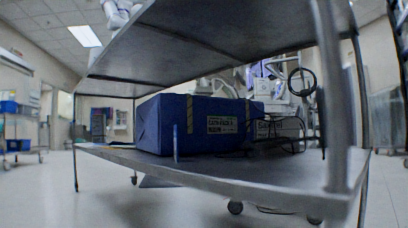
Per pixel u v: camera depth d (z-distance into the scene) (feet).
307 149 2.247
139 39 2.363
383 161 7.556
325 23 0.616
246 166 1.304
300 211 0.667
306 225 2.953
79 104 25.297
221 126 2.305
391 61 10.386
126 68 3.442
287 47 2.610
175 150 1.646
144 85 4.532
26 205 3.564
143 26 1.994
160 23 2.016
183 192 5.445
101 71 3.491
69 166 9.277
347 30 1.940
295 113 3.565
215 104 2.284
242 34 2.299
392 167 6.127
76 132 22.317
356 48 1.878
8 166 6.905
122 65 3.270
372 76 12.159
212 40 2.479
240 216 3.646
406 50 5.055
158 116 1.998
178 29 2.171
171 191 5.546
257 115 2.613
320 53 0.651
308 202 0.647
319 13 0.628
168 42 2.381
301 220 3.174
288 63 20.037
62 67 19.915
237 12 1.824
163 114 1.980
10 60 11.255
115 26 3.945
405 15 4.515
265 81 6.127
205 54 2.813
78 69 22.508
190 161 1.634
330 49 0.611
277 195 0.744
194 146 2.126
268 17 1.883
